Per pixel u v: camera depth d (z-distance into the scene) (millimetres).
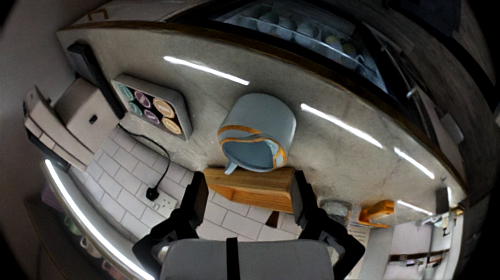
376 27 582
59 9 208
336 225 93
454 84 379
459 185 94
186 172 659
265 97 170
